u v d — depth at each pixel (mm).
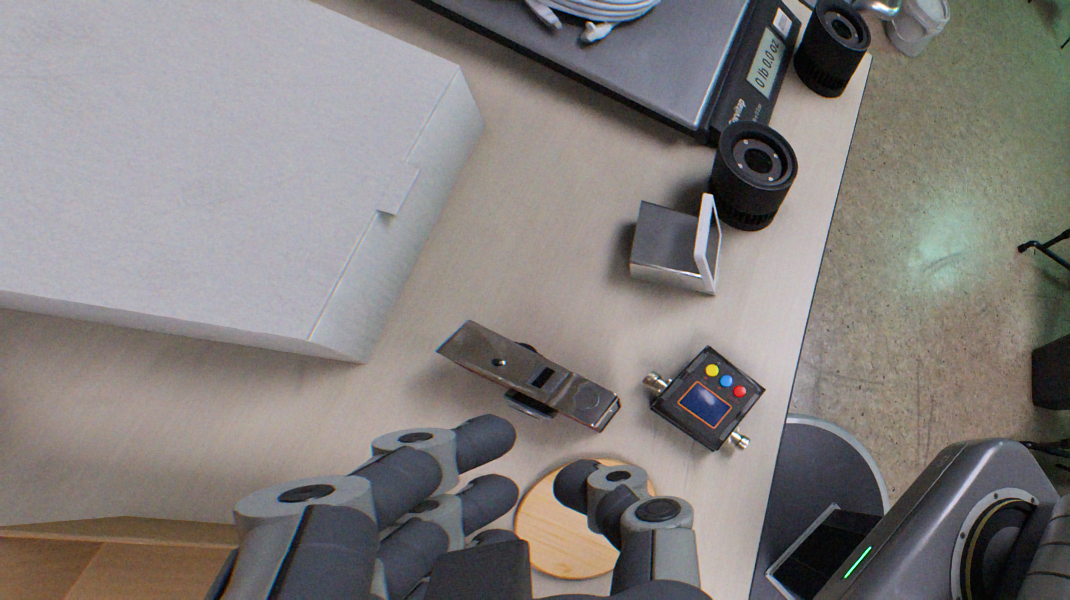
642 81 385
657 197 413
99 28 194
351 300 246
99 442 207
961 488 366
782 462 1047
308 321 222
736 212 447
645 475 203
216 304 204
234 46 221
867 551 341
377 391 274
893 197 1787
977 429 1822
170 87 205
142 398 217
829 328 1485
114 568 201
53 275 176
